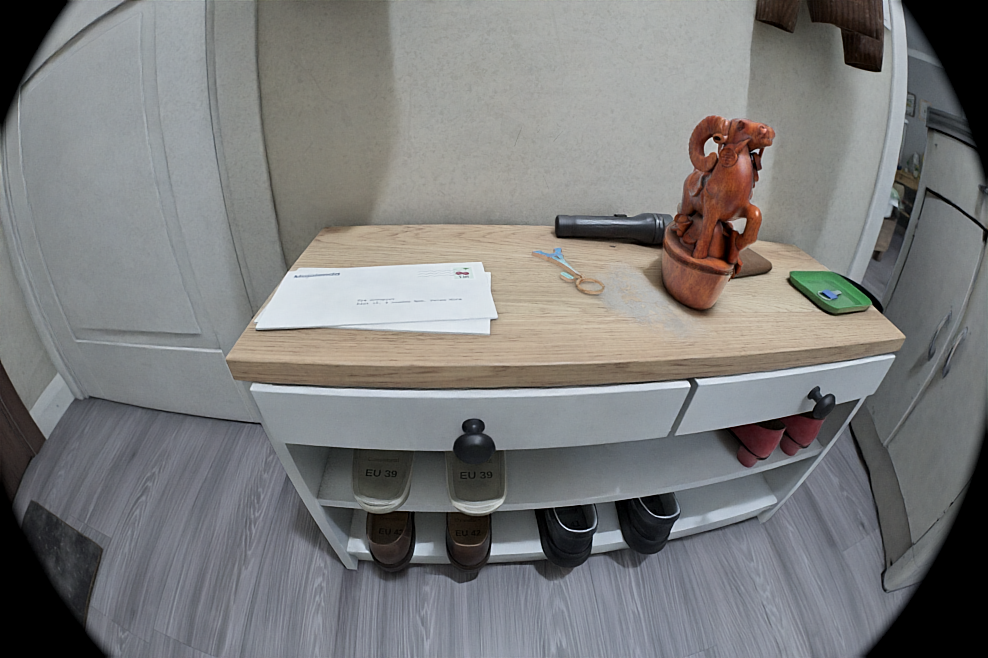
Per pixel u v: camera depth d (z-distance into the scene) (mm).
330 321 328
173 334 657
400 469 456
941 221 443
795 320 360
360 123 480
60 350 651
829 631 338
